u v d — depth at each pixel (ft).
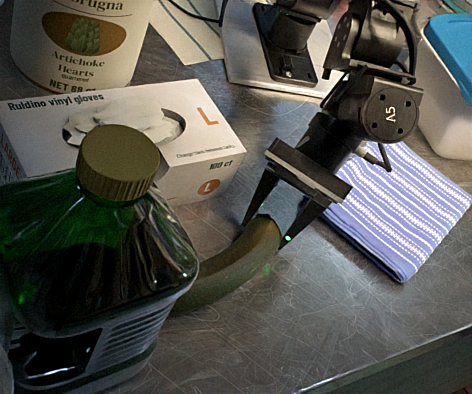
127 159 1.391
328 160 2.336
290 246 2.600
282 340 2.307
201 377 2.115
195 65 3.131
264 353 2.250
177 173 2.331
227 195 2.662
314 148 2.336
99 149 1.383
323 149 2.330
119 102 2.286
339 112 2.263
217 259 2.268
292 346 2.306
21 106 2.219
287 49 3.352
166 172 2.290
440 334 2.571
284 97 3.206
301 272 2.534
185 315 2.240
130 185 1.370
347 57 2.288
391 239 2.761
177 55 3.125
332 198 2.325
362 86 2.152
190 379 2.098
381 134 2.120
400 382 3.451
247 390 2.140
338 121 2.323
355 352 2.380
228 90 3.095
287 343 2.307
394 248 2.730
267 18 3.473
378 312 2.536
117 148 1.402
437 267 2.805
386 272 2.686
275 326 2.335
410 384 3.724
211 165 2.404
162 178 2.308
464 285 2.790
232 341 2.237
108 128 1.430
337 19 3.851
